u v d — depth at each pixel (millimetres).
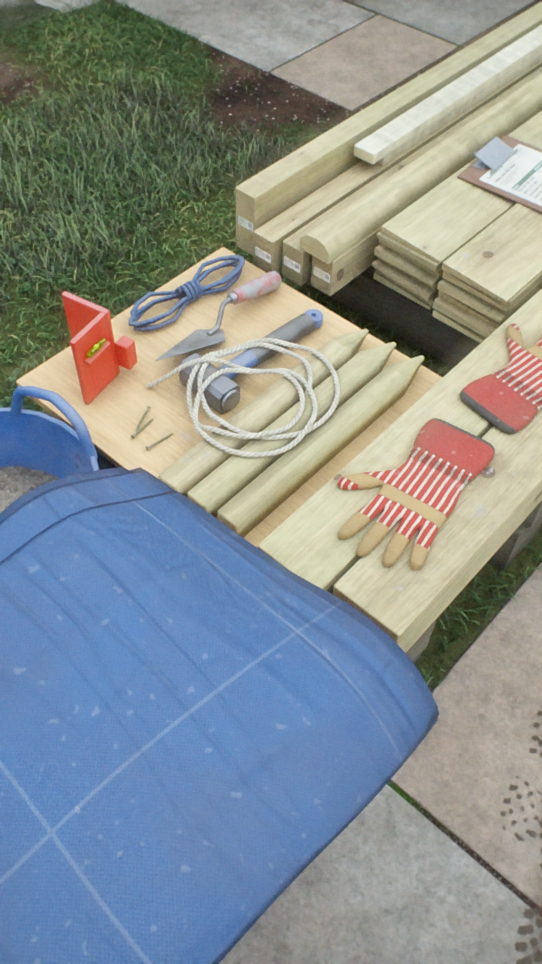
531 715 1211
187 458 1195
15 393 1207
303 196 1575
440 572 1034
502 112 1674
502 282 1361
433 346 1639
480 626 1292
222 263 1488
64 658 821
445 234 1436
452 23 2534
